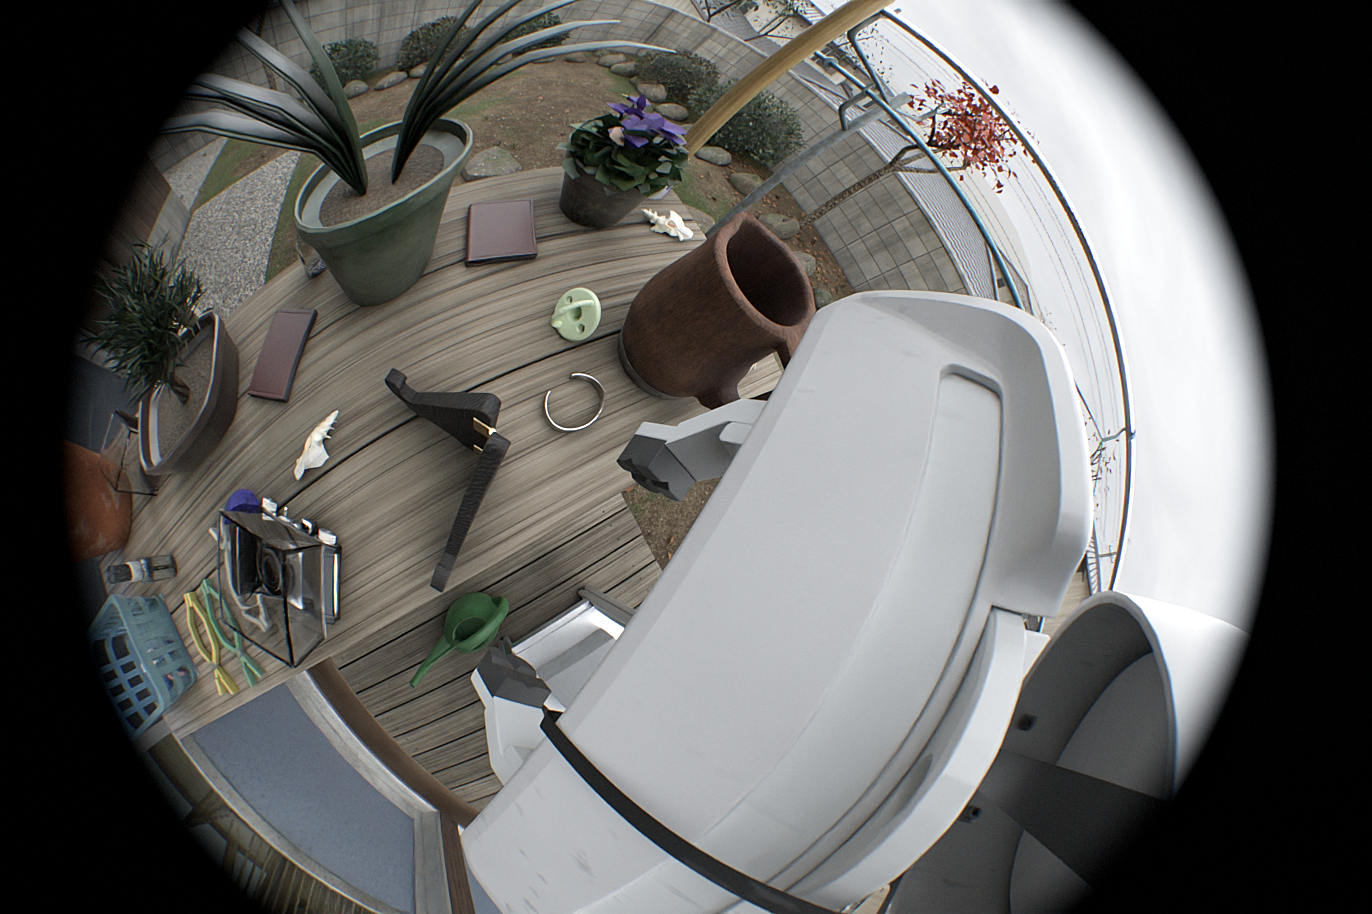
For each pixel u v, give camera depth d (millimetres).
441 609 857
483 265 313
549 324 344
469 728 791
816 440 65
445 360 288
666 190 426
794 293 289
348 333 231
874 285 2774
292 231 676
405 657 752
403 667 738
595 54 2013
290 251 706
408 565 248
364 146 110
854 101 438
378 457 246
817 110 1904
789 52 166
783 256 274
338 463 224
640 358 327
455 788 660
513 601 976
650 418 385
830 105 1748
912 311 66
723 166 2407
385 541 240
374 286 211
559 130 1661
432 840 367
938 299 60
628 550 1181
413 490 261
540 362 336
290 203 587
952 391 55
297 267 175
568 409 344
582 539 1114
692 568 62
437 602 856
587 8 1114
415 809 497
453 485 282
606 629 953
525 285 335
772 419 74
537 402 330
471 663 864
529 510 313
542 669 819
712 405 339
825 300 2467
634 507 1594
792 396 74
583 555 1107
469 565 278
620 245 399
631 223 415
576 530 1109
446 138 162
